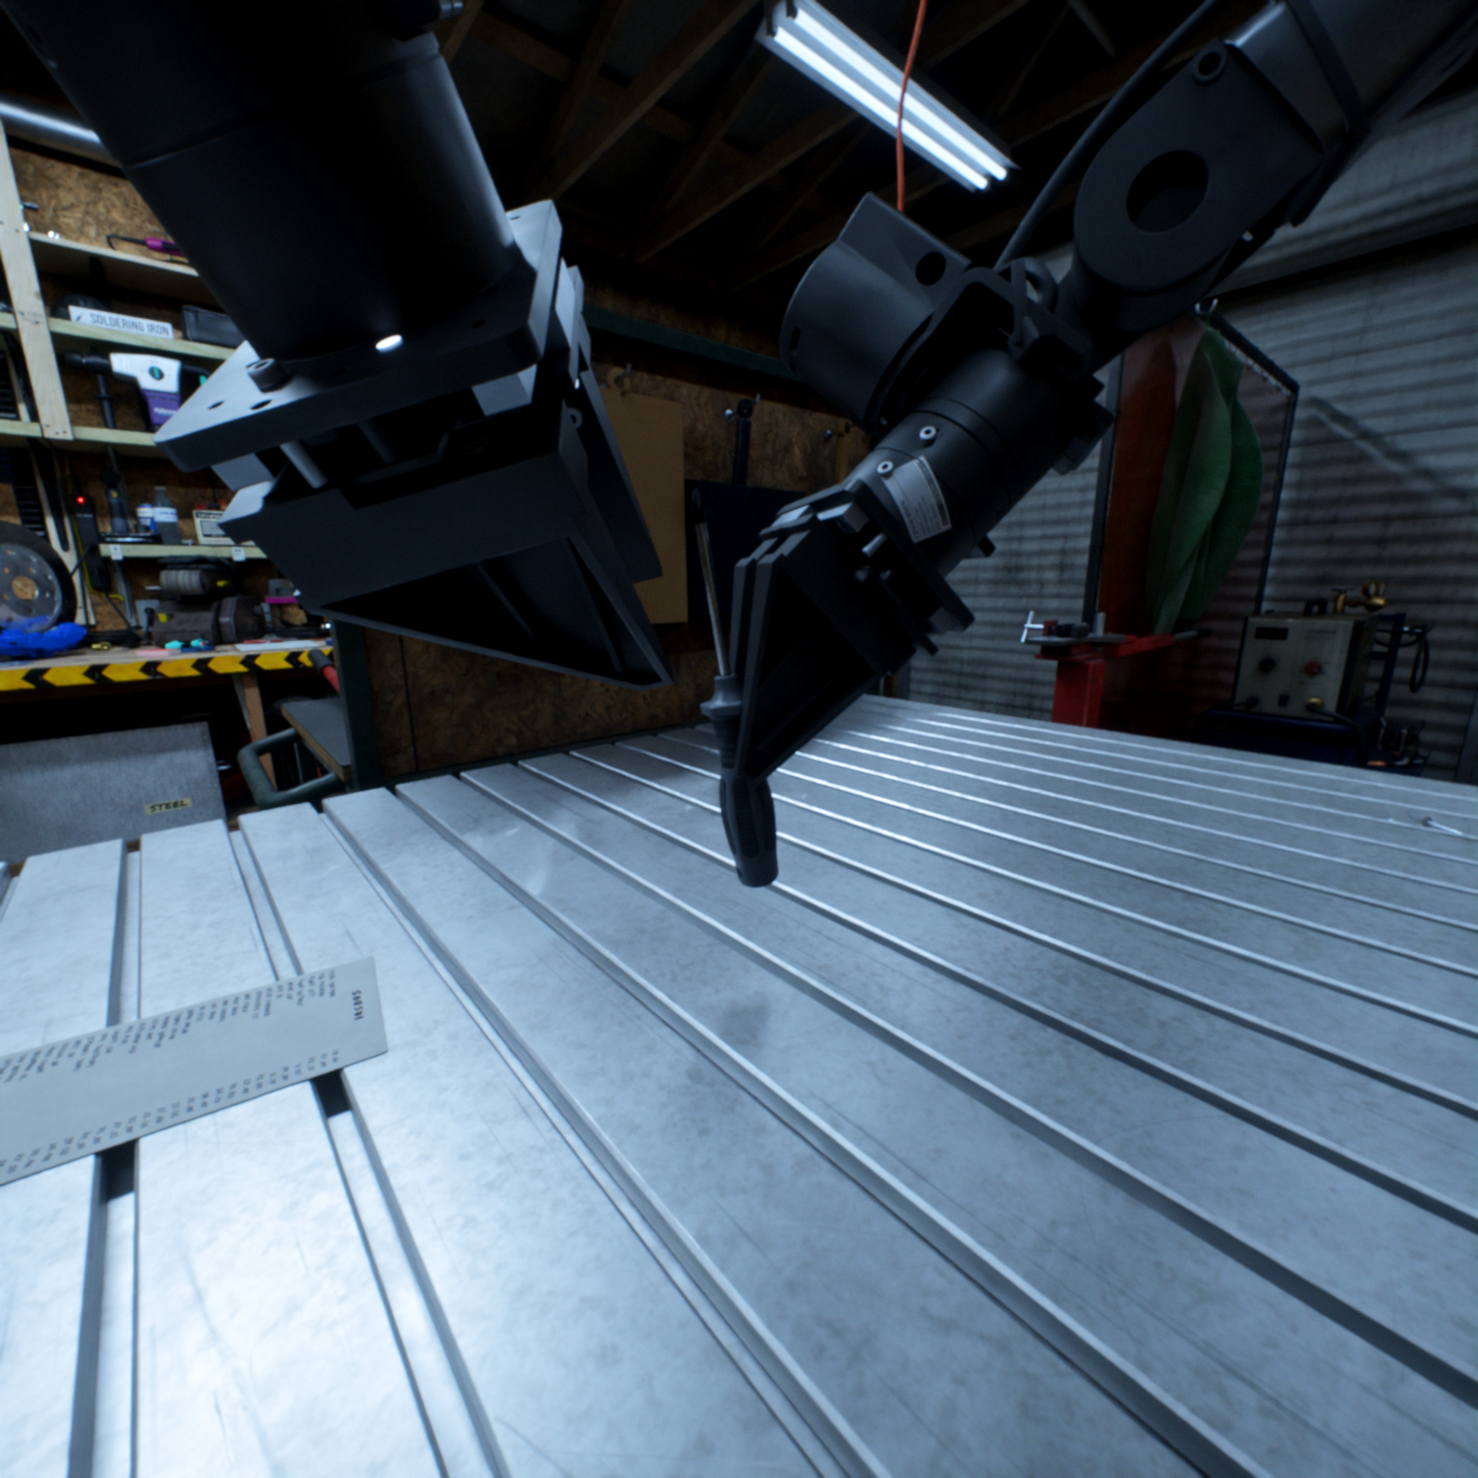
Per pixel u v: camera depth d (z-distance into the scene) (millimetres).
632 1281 169
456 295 128
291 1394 146
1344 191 2215
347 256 116
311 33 99
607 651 195
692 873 403
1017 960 308
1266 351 2709
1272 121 210
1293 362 2647
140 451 2250
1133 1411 150
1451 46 195
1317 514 2663
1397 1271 169
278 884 394
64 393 2204
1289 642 2009
